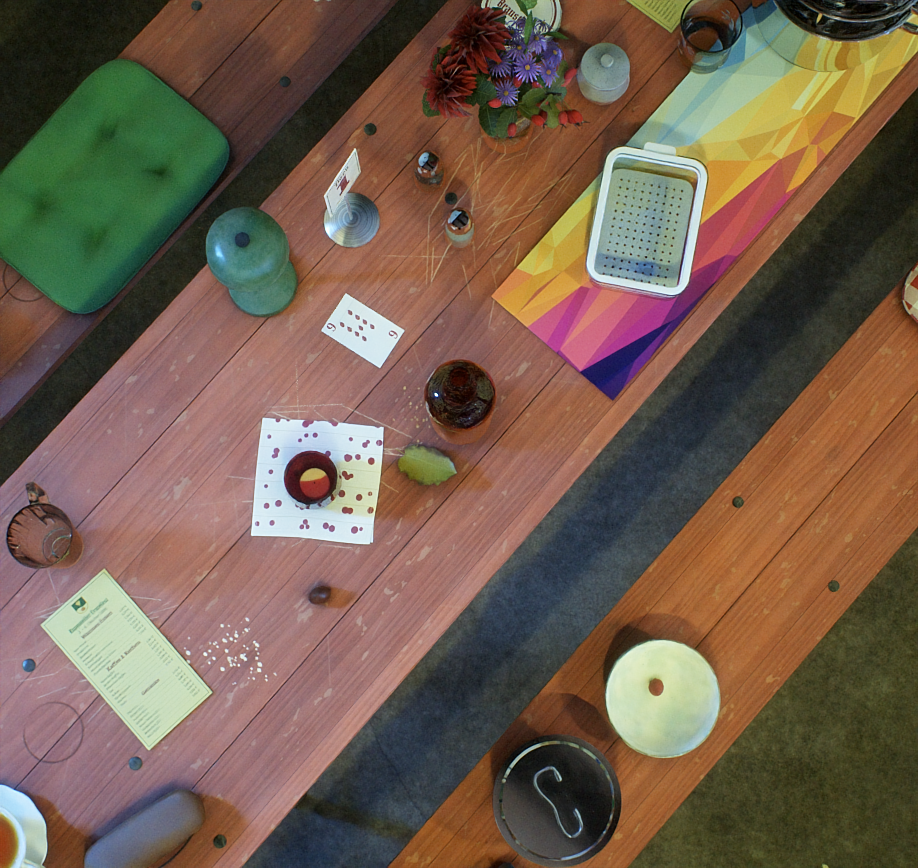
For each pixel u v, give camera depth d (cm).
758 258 232.0
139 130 262.5
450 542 226.1
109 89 263.6
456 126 235.1
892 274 310.7
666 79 236.1
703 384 307.7
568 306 230.7
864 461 256.9
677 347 230.1
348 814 296.0
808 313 309.7
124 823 217.7
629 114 235.3
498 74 216.4
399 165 234.3
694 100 235.2
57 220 260.3
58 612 224.6
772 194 233.1
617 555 302.9
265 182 313.9
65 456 228.1
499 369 229.8
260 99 266.1
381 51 317.7
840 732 298.0
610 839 248.4
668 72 236.2
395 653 223.8
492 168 234.1
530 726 250.9
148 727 222.3
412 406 229.0
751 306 309.9
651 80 236.0
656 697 250.9
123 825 217.5
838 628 300.8
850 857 294.7
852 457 257.0
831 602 253.6
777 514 255.7
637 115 235.3
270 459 227.8
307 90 266.3
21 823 220.0
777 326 309.3
